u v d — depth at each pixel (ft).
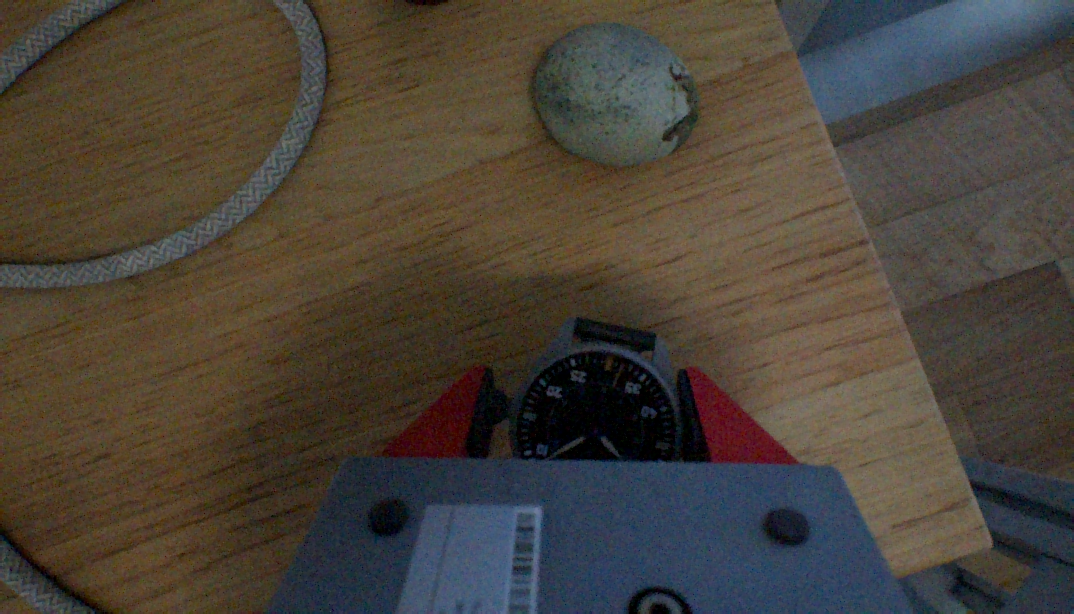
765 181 0.715
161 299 0.771
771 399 0.694
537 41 0.755
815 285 0.701
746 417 0.494
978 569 3.427
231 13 0.795
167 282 0.772
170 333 0.766
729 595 0.283
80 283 0.762
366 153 0.762
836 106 3.698
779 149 0.717
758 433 0.475
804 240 0.706
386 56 0.771
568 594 0.286
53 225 0.792
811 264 0.703
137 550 0.746
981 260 3.563
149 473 0.753
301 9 0.758
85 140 0.798
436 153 0.754
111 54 0.805
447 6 0.769
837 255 0.701
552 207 0.736
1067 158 3.569
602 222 0.729
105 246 0.783
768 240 0.709
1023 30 3.637
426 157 0.755
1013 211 3.569
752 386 0.697
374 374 0.738
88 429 0.765
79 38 0.812
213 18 0.797
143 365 0.765
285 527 0.732
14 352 0.782
